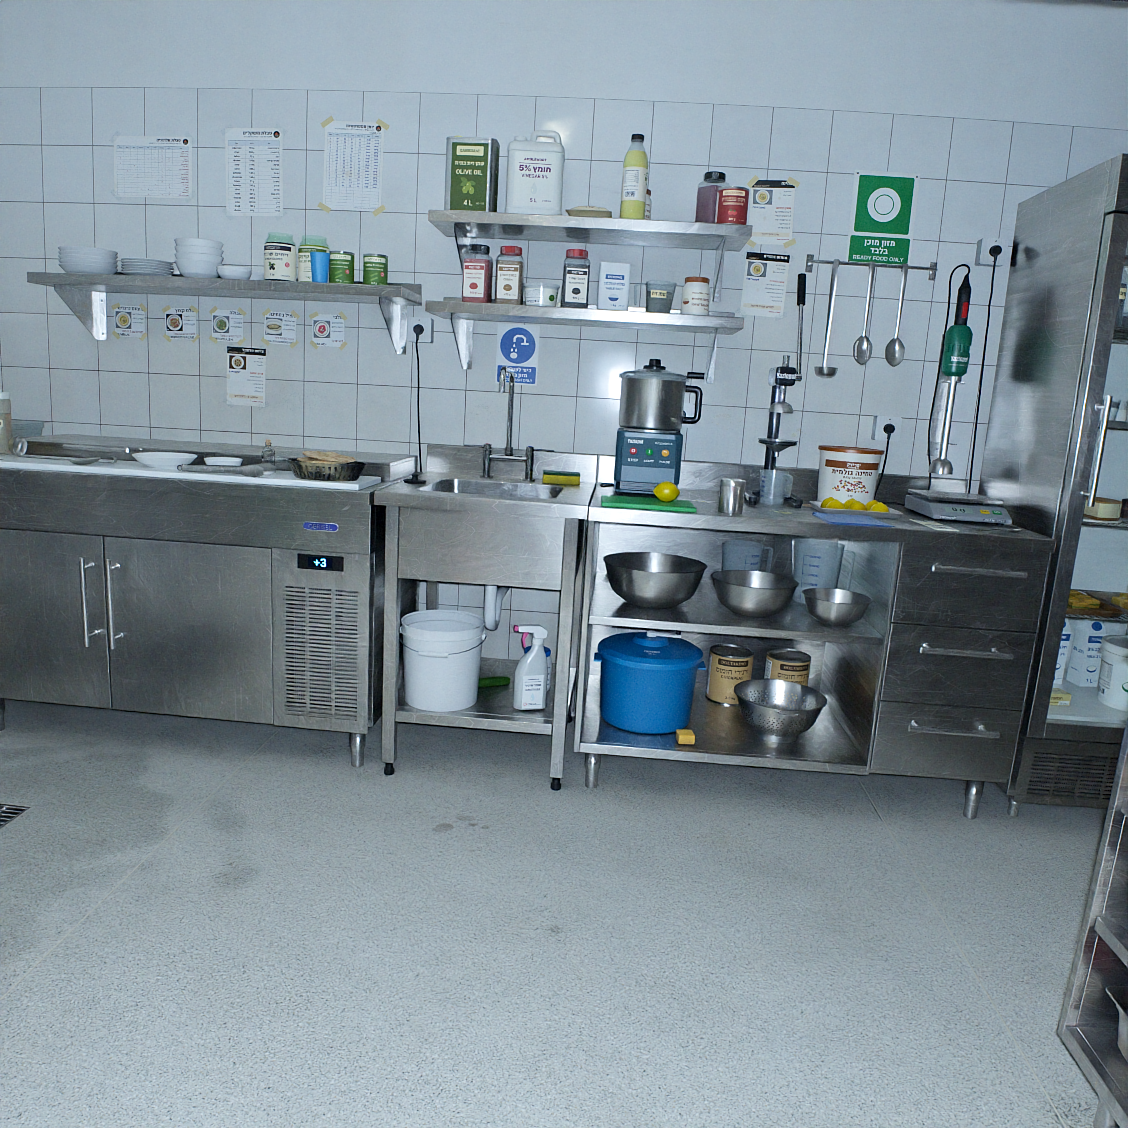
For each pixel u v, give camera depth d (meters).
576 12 2.800
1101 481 2.881
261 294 2.904
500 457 2.986
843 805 2.660
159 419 3.172
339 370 3.089
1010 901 2.164
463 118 2.891
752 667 3.164
